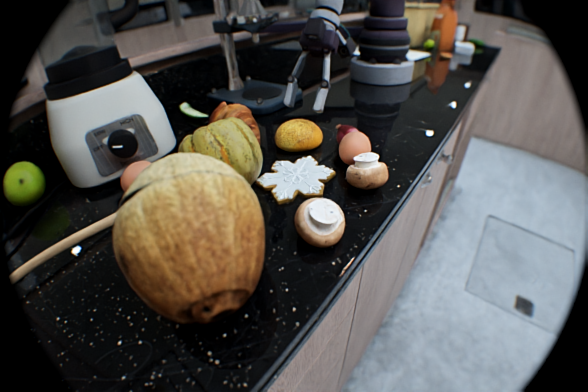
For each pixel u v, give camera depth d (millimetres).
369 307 542
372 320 691
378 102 550
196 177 163
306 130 384
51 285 225
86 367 167
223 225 155
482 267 1225
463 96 569
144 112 351
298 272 230
